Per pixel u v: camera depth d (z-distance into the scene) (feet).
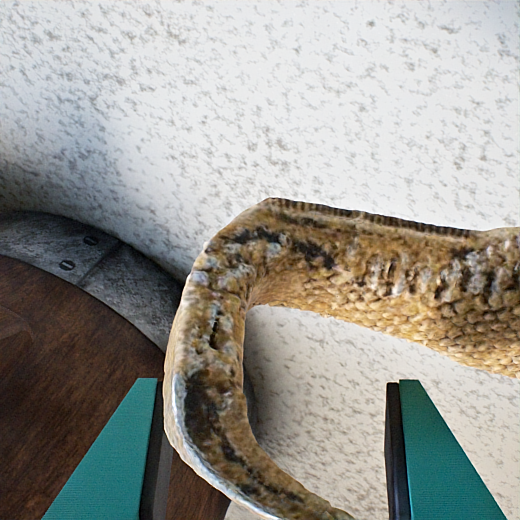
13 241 1.315
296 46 1.061
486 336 0.811
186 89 1.152
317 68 1.065
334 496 1.443
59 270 1.282
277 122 1.125
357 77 1.051
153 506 0.693
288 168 1.154
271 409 1.396
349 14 1.015
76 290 1.269
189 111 1.168
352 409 1.329
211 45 1.105
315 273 0.795
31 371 1.190
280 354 1.328
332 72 1.061
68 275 1.279
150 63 1.153
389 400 0.759
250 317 1.313
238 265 0.767
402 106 1.048
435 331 0.815
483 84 0.997
